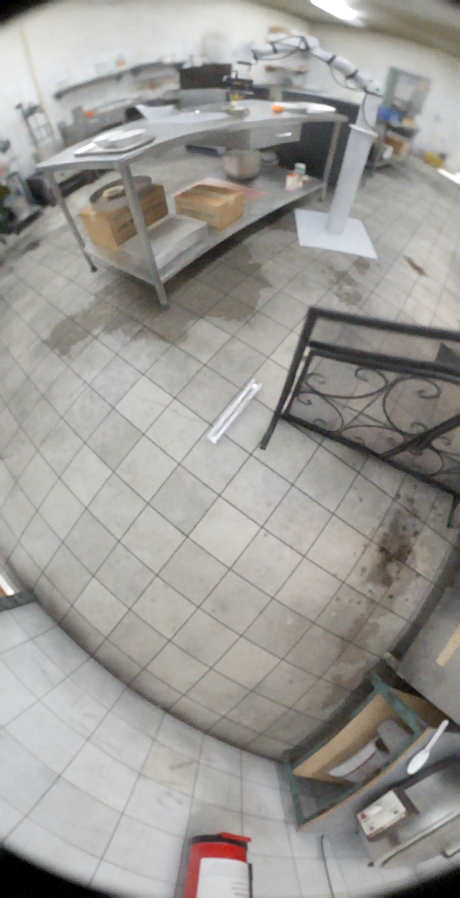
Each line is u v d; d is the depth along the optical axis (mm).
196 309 1266
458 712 328
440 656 567
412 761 287
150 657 810
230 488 1026
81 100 1027
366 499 1026
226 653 835
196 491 1018
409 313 1331
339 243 1475
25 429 1060
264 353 1199
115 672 771
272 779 506
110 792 212
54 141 1222
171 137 523
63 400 1108
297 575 937
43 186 1451
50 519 951
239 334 1226
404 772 276
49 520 949
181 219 1142
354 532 988
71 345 1197
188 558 944
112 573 908
